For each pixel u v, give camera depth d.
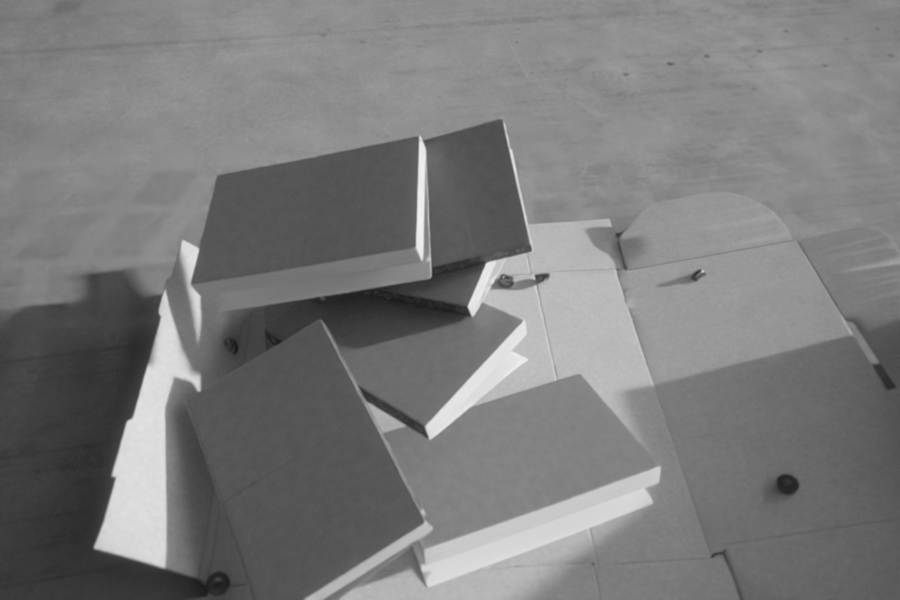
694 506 0.510
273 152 0.801
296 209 0.537
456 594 0.464
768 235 0.667
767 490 0.508
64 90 0.881
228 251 0.529
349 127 0.840
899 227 0.737
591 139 0.835
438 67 0.942
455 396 0.480
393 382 0.496
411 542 0.432
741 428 0.544
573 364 0.598
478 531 0.453
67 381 0.577
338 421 0.471
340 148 0.810
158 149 0.800
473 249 0.521
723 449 0.535
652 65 0.960
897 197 0.772
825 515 0.489
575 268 0.677
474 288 0.521
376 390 0.493
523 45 0.990
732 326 0.608
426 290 0.532
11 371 0.583
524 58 0.965
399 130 0.838
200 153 0.797
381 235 0.500
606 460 0.495
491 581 0.470
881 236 0.638
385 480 0.441
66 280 0.656
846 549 0.471
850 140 0.846
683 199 0.703
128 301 0.639
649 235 0.688
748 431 0.541
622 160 0.807
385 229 0.503
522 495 0.475
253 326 0.616
